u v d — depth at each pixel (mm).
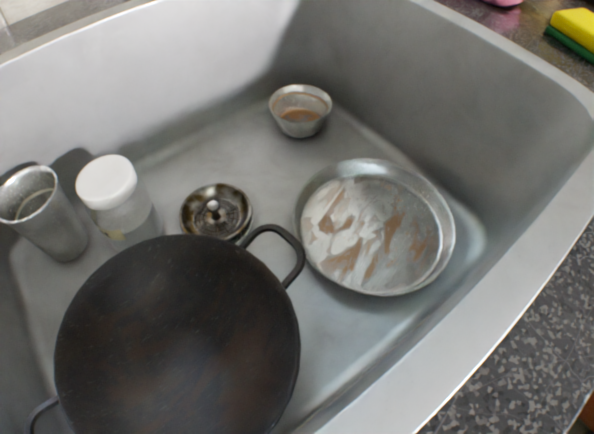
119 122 413
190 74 436
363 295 375
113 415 264
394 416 132
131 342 319
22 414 234
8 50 301
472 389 138
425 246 410
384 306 368
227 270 341
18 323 317
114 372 295
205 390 308
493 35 319
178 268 345
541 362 144
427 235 419
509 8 371
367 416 132
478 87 346
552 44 324
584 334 151
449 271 393
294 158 487
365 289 378
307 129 488
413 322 353
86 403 257
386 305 369
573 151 271
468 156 399
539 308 159
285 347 291
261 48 479
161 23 368
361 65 465
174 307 345
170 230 416
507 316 156
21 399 246
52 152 375
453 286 373
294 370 267
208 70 449
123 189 325
